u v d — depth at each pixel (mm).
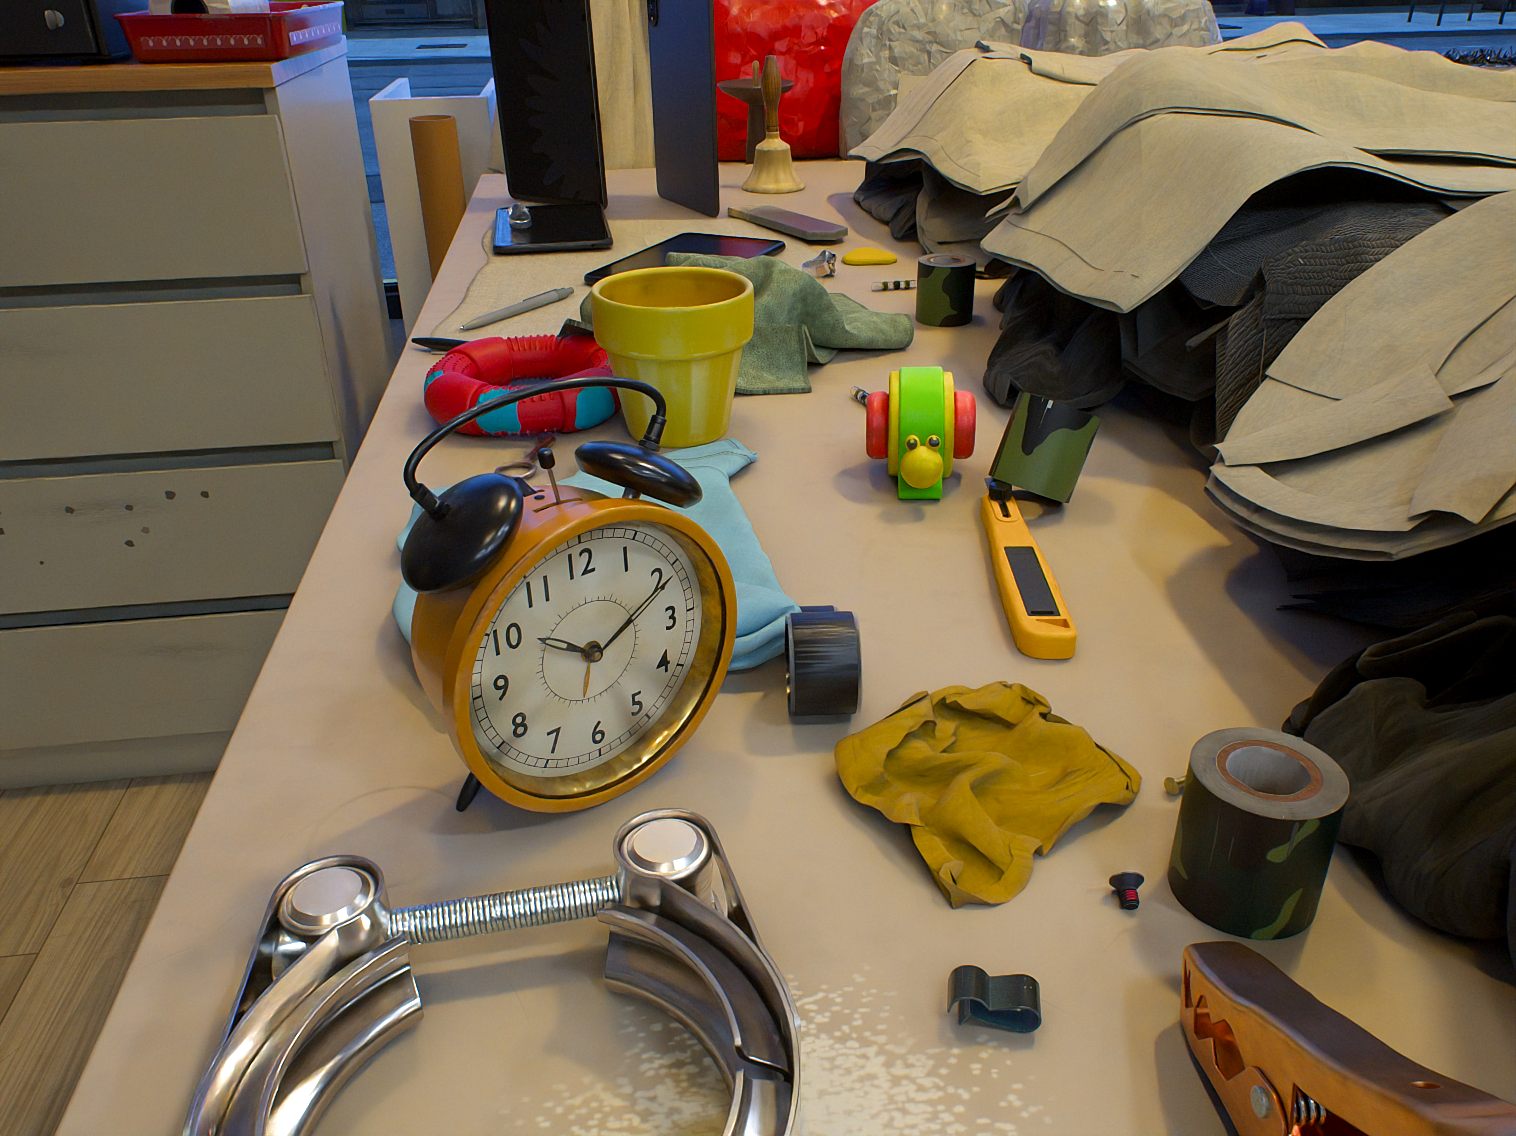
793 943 387
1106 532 648
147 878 1615
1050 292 858
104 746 1777
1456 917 374
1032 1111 331
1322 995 365
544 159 1444
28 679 1673
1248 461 565
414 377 896
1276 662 531
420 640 419
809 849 427
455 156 1773
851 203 1452
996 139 1167
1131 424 789
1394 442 519
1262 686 514
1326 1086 269
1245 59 1307
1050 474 649
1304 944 383
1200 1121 327
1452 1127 227
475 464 745
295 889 359
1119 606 577
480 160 1946
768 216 1333
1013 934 389
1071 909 399
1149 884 409
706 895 376
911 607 579
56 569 1602
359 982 335
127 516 1580
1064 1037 353
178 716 1731
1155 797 449
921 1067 344
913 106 1350
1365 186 741
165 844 1676
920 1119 328
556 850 428
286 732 495
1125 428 783
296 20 1406
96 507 1569
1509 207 582
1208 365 719
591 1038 355
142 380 1500
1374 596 565
